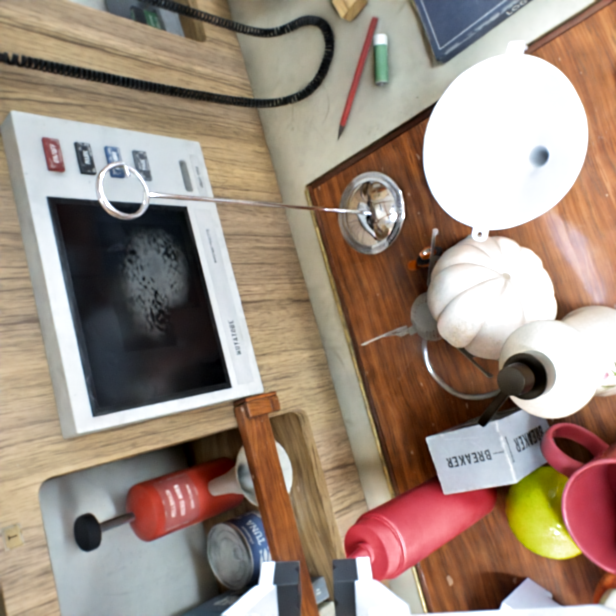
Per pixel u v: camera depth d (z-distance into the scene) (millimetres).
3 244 485
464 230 585
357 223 651
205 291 581
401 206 625
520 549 567
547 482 487
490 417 393
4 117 519
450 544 618
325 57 673
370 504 684
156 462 787
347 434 698
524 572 566
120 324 506
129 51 643
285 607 224
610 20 487
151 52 665
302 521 680
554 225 527
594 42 496
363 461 687
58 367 468
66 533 684
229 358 578
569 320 464
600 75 495
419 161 613
